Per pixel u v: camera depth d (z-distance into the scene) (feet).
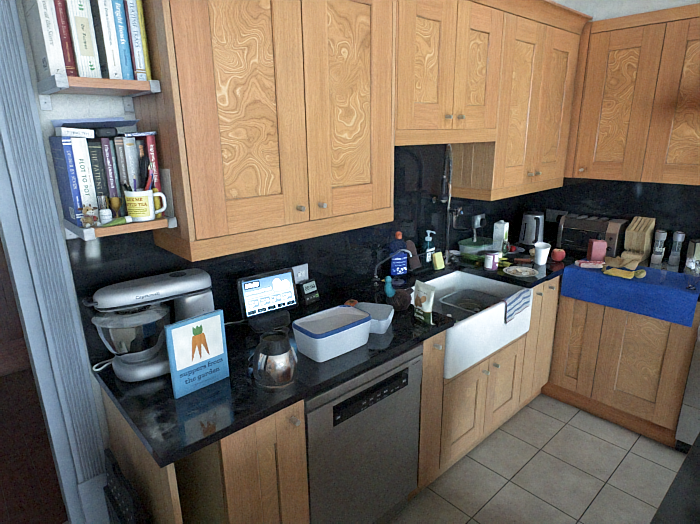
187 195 4.478
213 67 4.416
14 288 4.783
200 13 4.217
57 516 5.909
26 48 4.287
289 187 5.276
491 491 7.182
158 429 4.047
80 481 5.360
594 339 8.532
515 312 7.498
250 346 5.597
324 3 5.100
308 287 6.900
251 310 5.878
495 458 7.900
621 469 7.607
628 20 8.788
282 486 4.782
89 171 4.304
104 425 5.491
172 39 4.098
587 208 10.037
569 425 8.753
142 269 5.362
